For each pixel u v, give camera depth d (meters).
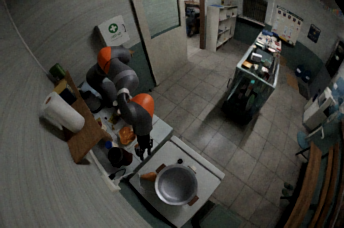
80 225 0.189
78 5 0.625
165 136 0.932
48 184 0.205
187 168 0.639
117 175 0.768
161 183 0.692
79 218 0.210
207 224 0.787
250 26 2.443
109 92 1.055
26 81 0.357
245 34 2.792
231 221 0.754
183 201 0.552
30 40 0.453
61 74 0.858
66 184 0.284
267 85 0.959
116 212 0.392
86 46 1.021
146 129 0.590
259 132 1.599
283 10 1.209
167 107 2.082
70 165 0.394
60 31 0.677
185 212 0.636
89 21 0.850
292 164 1.192
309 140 1.253
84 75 1.216
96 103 1.113
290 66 2.247
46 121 0.420
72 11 0.627
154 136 0.945
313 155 0.804
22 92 0.289
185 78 2.393
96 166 0.625
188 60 2.718
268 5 1.459
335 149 0.438
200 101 2.052
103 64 0.554
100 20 0.933
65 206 0.203
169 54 2.077
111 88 1.057
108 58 0.545
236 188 1.280
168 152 0.865
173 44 1.984
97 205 0.337
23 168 0.145
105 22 0.913
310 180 0.667
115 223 0.319
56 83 0.892
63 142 0.470
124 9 1.028
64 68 0.959
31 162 0.190
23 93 0.297
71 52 0.923
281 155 1.327
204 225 0.787
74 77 1.121
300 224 0.418
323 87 1.074
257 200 1.115
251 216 1.019
